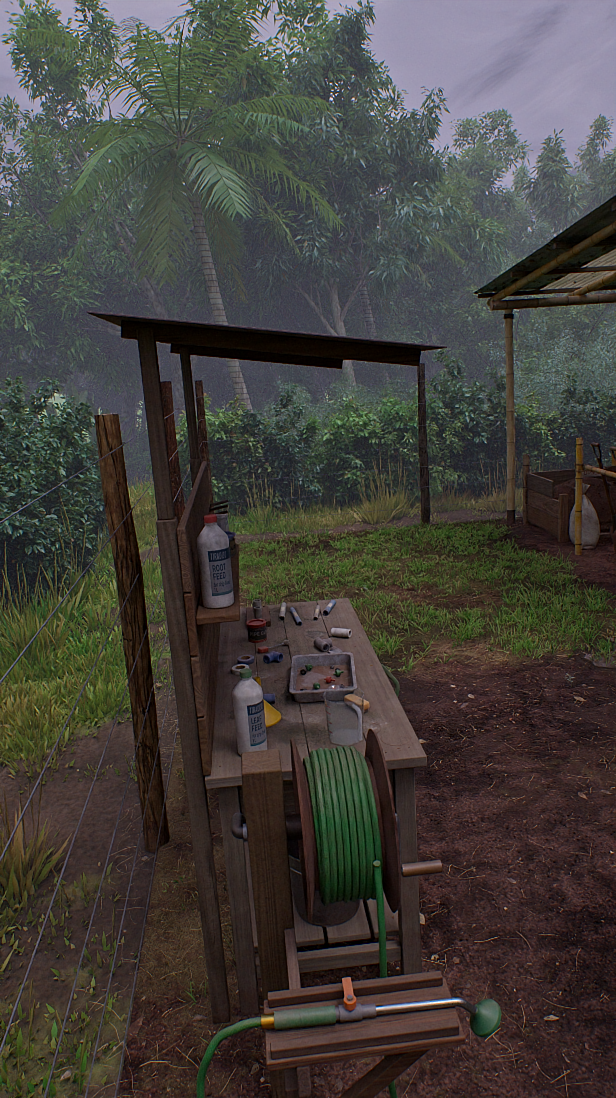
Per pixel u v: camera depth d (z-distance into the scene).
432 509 8.953
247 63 20.908
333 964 2.254
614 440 10.023
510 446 8.323
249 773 1.694
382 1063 1.506
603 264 7.305
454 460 10.000
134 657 2.912
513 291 7.599
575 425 10.233
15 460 6.802
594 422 10.434
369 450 10.208
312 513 9.318
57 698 4.597
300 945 2.286
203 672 2.075
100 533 8.509
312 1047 1.429
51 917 2.737
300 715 2.362
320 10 27.225
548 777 3.397
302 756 2.112
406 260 23.787
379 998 1.549
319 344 1.837
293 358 3.202
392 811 1.615
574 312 27.983
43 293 29.686
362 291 30.658
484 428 9.915
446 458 9.584
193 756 2.035
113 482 2.745
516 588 6.163
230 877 2.146
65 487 8.000
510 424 8.268
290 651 2.903
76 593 6.559
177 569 1.919
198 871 2.113
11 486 7.103
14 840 2.966
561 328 29.255
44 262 28.747
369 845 1.630
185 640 1.962
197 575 2.162
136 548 2.838
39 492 6.491
